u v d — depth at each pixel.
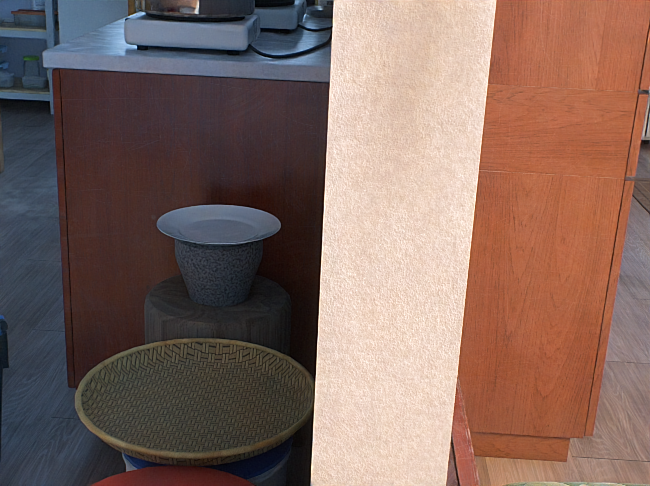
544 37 1.639
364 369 0.791
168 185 1.739
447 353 0.783
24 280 2.738
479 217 1.753
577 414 1.880
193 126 1.700
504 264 1.782
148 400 1.386
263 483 1.306
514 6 1.624
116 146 1.719
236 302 1.586
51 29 4.737
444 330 0.776
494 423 1.896
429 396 0.797
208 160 1.720
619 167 1.709
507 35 1.640
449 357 0.784
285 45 1.888
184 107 1.689
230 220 1.640
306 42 1.948
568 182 1.723
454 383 0.792
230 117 1.691
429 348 0.782
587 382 1.856
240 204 1.745
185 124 1.699
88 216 1.767
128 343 1.851
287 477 1.842
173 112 1.693
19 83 5.042
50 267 2.845
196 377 1.461
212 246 1.520
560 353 1.838
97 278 1.808
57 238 3.093
